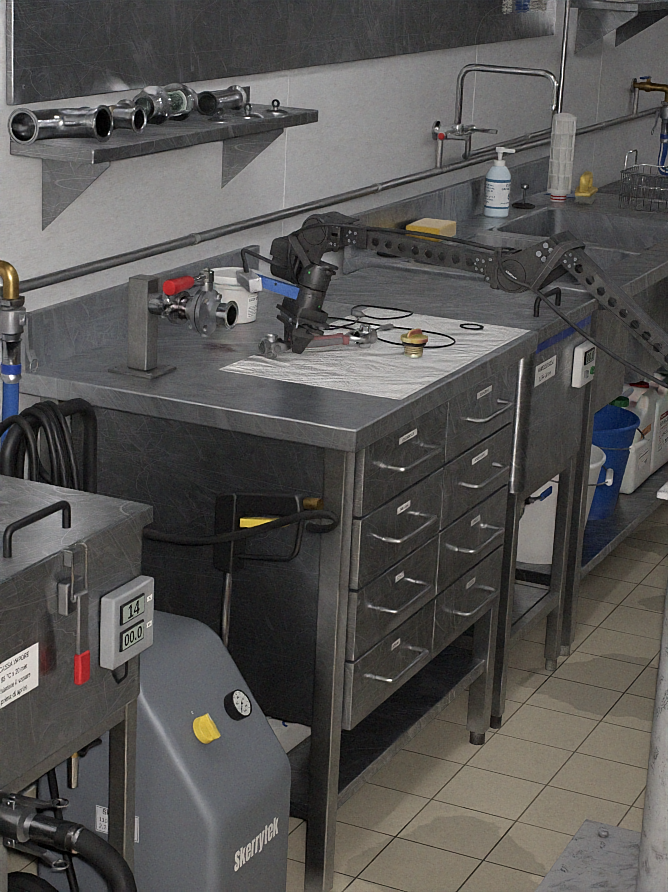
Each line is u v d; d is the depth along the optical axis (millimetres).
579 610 4781
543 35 5489
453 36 4862
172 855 2921
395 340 3632
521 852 3542
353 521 3133
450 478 3485
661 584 4994
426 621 3493
